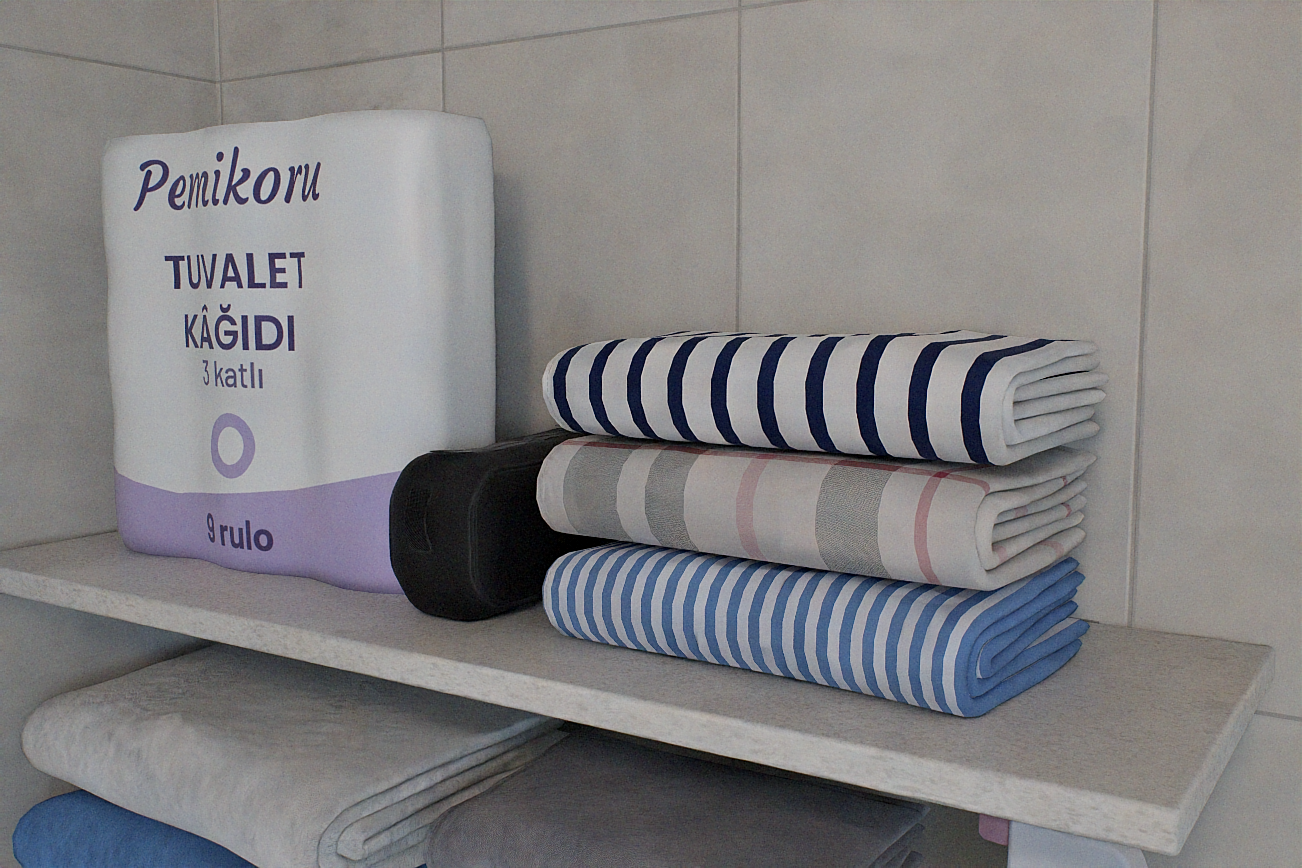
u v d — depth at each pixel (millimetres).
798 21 779
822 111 775
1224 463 669
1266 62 641
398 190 743
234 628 720
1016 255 719
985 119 721
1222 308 663
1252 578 666
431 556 686
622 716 576
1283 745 665
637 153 851
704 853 645
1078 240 699
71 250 973
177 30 1040
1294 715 661
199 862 805
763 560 592
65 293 971
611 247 869
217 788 772
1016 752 504
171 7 1034
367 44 976
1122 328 691
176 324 859
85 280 984
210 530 852
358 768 764
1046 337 714
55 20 951
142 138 858
